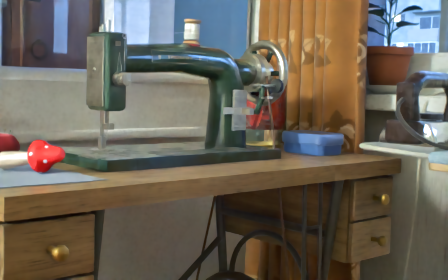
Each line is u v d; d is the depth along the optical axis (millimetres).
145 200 890
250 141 1476
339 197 1227
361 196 1239
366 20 1410
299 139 1320
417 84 1105
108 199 850
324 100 1461
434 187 1557
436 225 1556
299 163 1164
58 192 802
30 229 794
